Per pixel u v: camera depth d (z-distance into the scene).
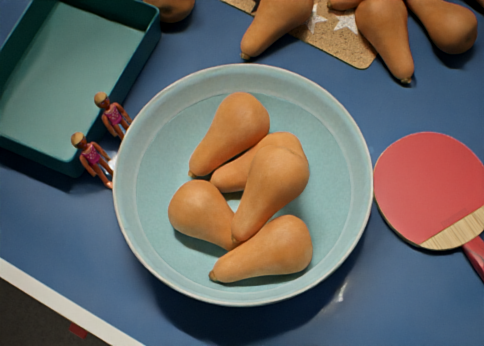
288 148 0.891
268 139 0.932
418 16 1.031
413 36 1.049
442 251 0.988
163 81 1.021
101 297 0.961
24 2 1.042
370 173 0.919
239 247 0.911
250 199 0.888
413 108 1.026
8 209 0.979
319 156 0.976
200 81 0.946
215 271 0.914
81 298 0.960
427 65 1.040
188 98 0.955
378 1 0.980
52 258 0.968
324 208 0.968
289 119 0.979
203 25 1.041
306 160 0.943
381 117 1.021
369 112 1.022
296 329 0.961
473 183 0.993
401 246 0.987
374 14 0.981
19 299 1.729
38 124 1.000
